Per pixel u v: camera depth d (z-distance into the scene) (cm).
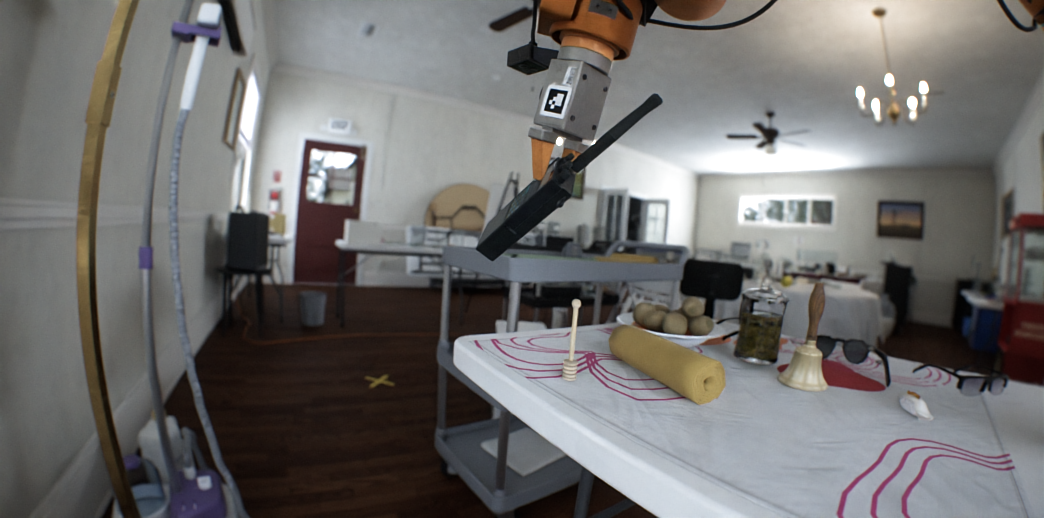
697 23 298.4
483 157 625.3
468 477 105.5
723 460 29.5
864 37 240.5
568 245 145.1
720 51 339.9
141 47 83.3
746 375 53.4
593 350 64.7
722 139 639.3
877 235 605.6
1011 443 21.6
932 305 503.9
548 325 403.8
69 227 60.0
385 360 244.7
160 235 132.7
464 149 604.6
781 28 271.5
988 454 21.1
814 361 46.7
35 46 35.6
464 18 335.3
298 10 300.4
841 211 674.9
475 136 613.3
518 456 119.5
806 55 302.6
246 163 382.3
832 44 269.2
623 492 30.9
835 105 392.4
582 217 758.3
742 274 147.6
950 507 16.4
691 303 71.0
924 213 524.2
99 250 77.3
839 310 174.3
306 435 136.6
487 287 647.3
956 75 229.4
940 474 20.8
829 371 54.2
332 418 155.8
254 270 248.1
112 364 82.7
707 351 67.3
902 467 23.5
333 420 154.2
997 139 304.3
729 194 913.4
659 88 464.4
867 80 308.3
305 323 294.6
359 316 352.8
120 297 92.5
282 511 89.6
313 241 485.3
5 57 28.8
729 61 356.4
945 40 193.4
